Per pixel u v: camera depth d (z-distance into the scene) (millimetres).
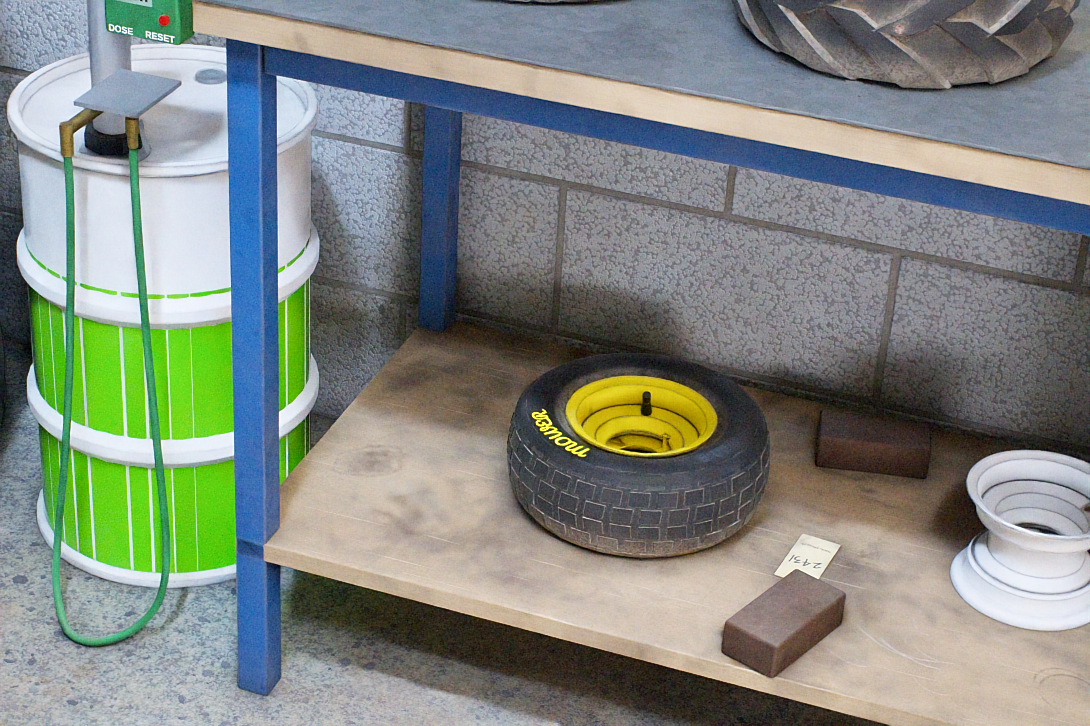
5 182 3237
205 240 2624
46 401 2808
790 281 2868
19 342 3373
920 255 2791
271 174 2346
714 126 2076
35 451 3113
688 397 2685
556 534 2589
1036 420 2839
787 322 2897
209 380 2721
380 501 2648
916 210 2761
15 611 2791
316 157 3031
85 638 2734
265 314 2412
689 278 2917
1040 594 2491
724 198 2847
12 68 3141
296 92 2791
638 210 2896
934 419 2892
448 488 2680
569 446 2550
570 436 2573
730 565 2572
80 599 2820
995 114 2052
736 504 2565
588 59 2115
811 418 2869
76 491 2828
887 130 2015
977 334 2811
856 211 2790
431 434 2785
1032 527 2593
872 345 2870
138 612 2803
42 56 3110
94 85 2559
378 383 2886
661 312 2956
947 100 2075
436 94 2211
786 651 2390
